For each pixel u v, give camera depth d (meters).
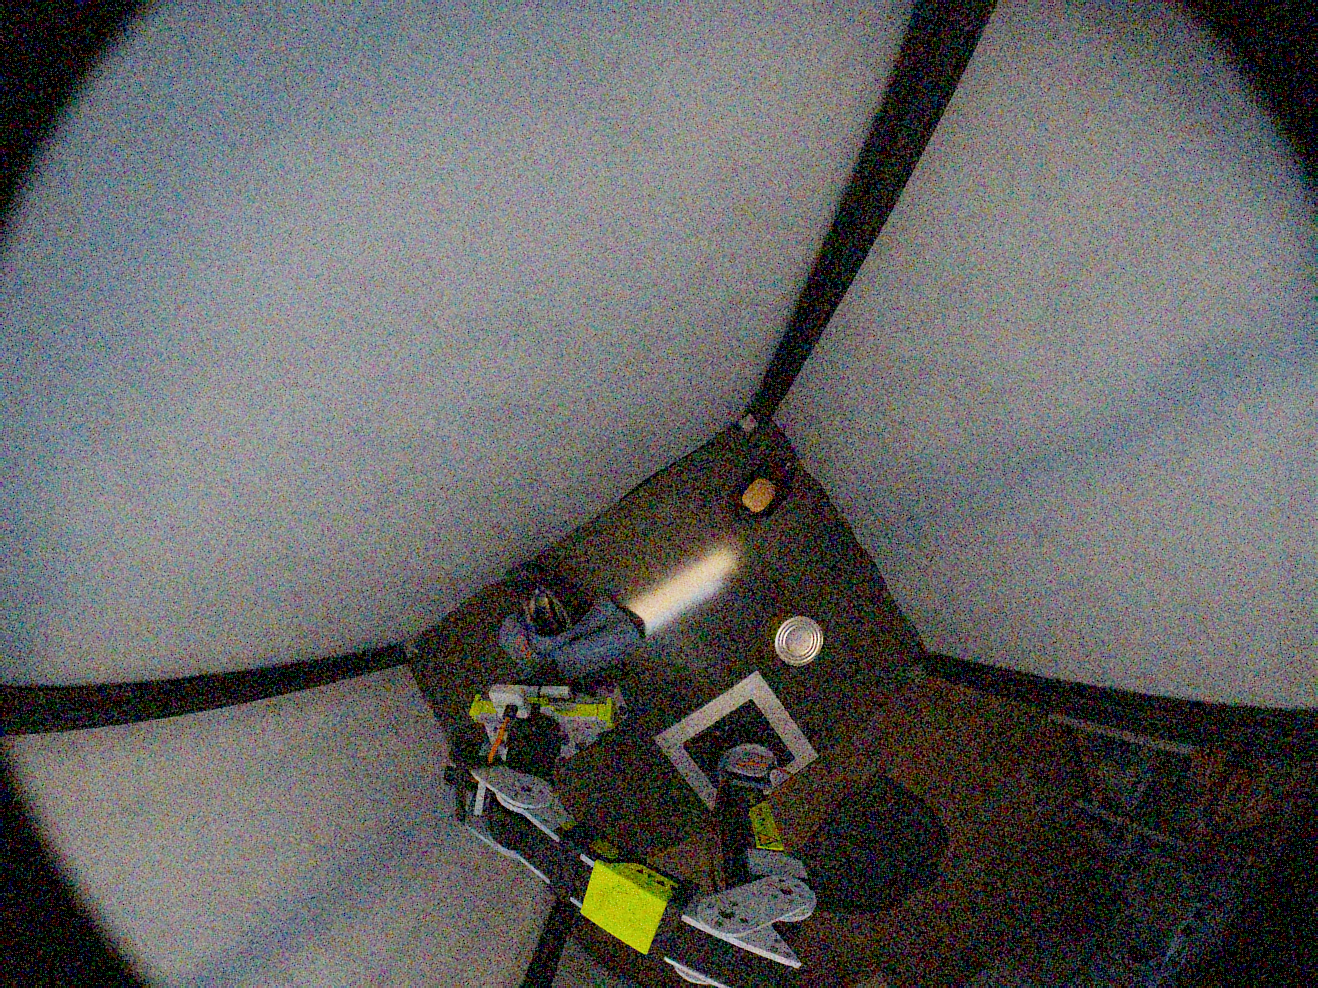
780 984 0.906
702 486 0.699
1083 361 0.173
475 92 0.083
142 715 0.113
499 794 0.271
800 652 0.543
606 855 0.227
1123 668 0.210
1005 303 0.212
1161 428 0.131
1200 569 0.117
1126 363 0.141
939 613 0.529
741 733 0.562
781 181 0.207
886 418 0.429
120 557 0.082
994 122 0.126
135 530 0.086
